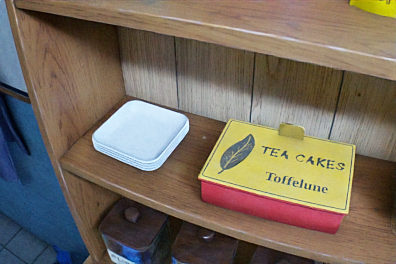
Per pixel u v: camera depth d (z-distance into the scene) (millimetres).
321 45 296
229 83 623
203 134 636
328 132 584
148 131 614
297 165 490
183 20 342
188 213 488
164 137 601
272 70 576
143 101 722
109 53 666
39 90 512
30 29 474
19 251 1510
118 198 786
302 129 526
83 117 625
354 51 286
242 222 472
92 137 578
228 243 630
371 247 415
